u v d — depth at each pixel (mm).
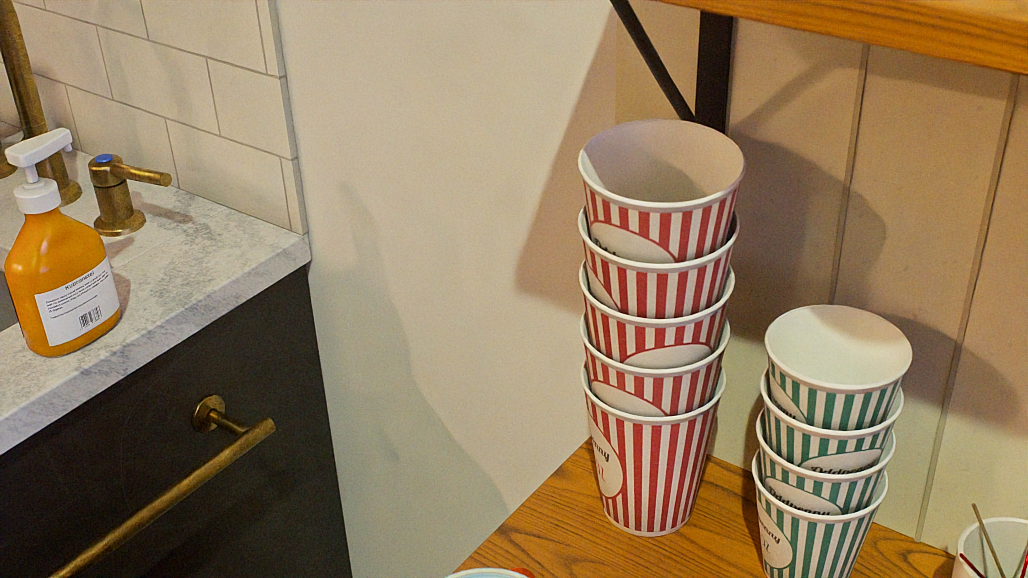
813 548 710
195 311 991
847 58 658
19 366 917
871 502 733
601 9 777
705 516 813
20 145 866
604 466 776
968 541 694
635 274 658
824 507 691
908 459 761
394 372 1101
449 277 992
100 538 915
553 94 834
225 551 1133
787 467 684
